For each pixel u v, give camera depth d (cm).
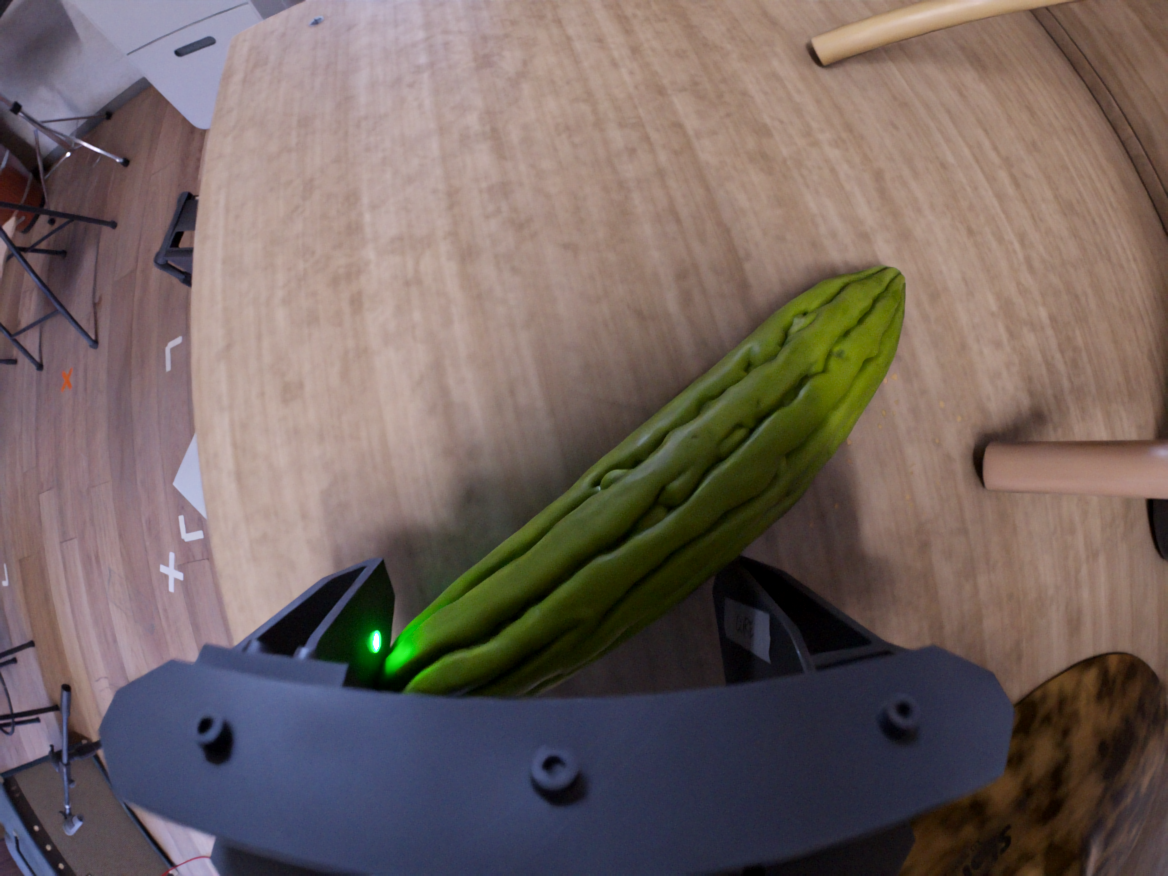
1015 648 12.4
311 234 14.5
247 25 79.9
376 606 10.6
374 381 13.8
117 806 85.1
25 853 44.1
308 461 13.5
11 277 115.6
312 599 9.6
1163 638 12.0
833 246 14.2
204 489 13.5
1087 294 14.1
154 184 116.5
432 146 14.8
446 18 15.7
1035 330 13.9
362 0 16.2
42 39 68.9
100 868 61.3
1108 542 12.8
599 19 15.6
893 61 15.4
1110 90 14.3
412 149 14.8
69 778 55.7
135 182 117.2
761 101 15.0
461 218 14.4
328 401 13.7
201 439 13.7
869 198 14.4
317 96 15.3
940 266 14.1
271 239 14.5
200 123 113.3
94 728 93.5
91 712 94.3
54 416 106.8
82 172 120.2
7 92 74.5
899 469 13.3
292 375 13.9
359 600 9.6
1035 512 13.0
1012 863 9.9
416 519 13.3
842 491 13.3
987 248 14.3
